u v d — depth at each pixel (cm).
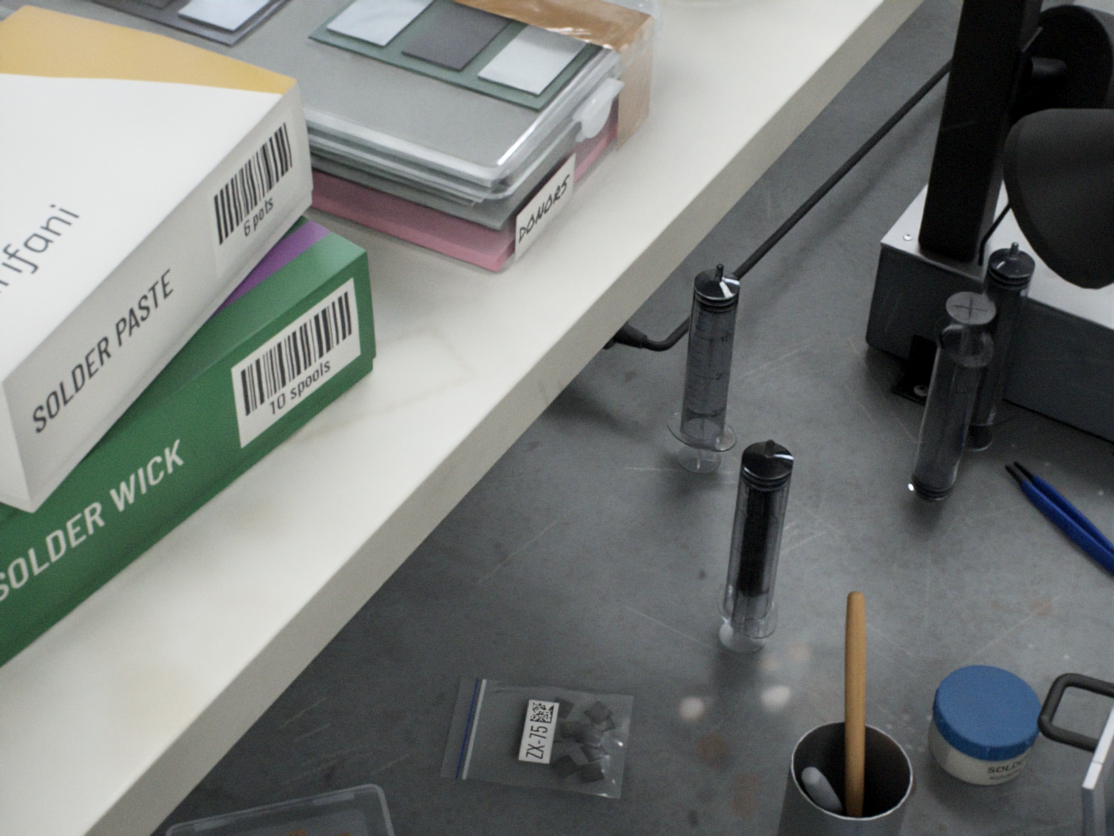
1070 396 105.7
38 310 38.4
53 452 39.3
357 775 89.4
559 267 52.1
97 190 41.3
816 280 117.1
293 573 43.7
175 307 42.2
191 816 87.5
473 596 97.7
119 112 43.4
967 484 104.5
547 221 52.8
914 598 98.3
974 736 87.8
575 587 98.3
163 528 44.2
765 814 88.3
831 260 118.6
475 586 98.2
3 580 40.2
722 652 95.4
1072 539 101.6
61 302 38.6
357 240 52.8
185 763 41.1
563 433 106.6
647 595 98.0
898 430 107.5
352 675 93.7
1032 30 96.6
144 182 41.5
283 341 44.8
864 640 81.3
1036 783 90.0
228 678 41.5
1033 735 88.2
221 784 88.8
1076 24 97.7
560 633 96.0
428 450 46.8
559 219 53.7
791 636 96.2
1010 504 103.4
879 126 129.4
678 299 115.5
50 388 38.4
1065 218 82.5
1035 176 83.0
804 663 95.0
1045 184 82.7
